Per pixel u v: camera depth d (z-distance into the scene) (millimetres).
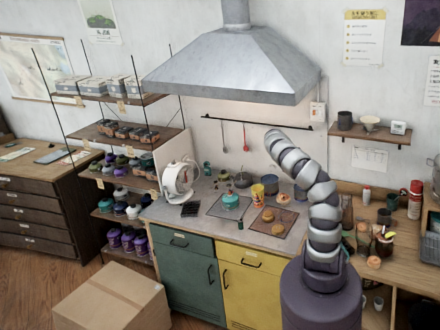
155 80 1893
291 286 1230
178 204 2244
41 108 3072
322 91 2044
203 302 2275
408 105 1906
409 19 1741
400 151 2024
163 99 2540
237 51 1784
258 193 2119
